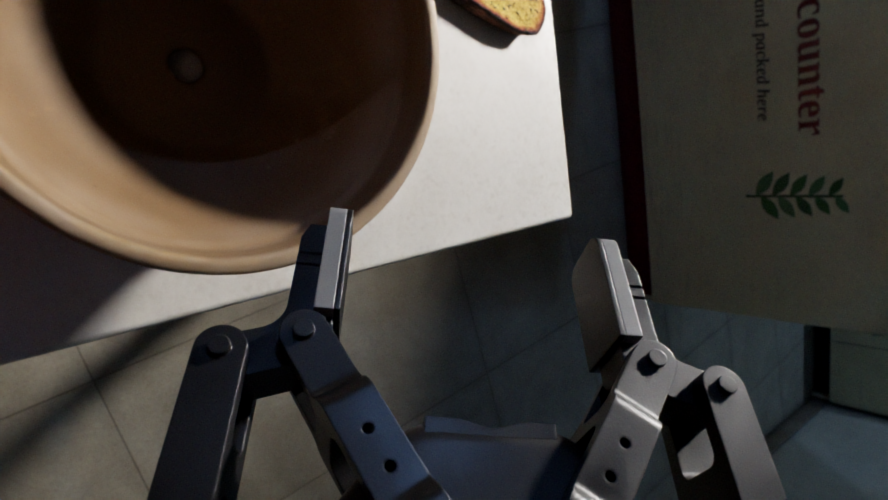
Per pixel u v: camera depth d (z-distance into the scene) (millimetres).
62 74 324
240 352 119
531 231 1645
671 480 2242
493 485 112
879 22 1195
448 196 531
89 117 334
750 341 2540
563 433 1814
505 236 1586
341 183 370
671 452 146
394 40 376
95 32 346
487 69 545
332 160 385
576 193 1746
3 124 266
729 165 1544
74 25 333
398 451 107
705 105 1560
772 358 2696
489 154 556
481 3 510
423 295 1437
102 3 346
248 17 398
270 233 339
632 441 117
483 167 553
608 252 161
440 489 101
